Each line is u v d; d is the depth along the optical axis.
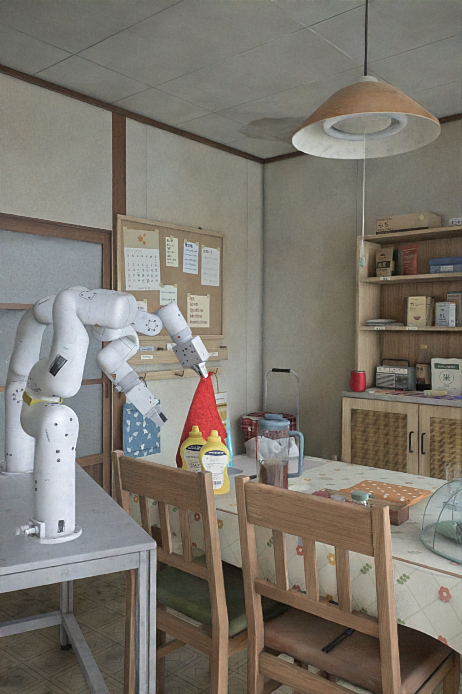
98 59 2.692
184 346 2.138
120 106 3.253
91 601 2.655
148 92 3.058
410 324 3.333
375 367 3.646
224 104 3.212
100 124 3.193
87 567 1.328
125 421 3.289
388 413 3.204
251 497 1.461
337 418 3.898
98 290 1.609
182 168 3.656
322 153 1.977
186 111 3.318
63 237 3.056
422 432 3.087
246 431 3.951
